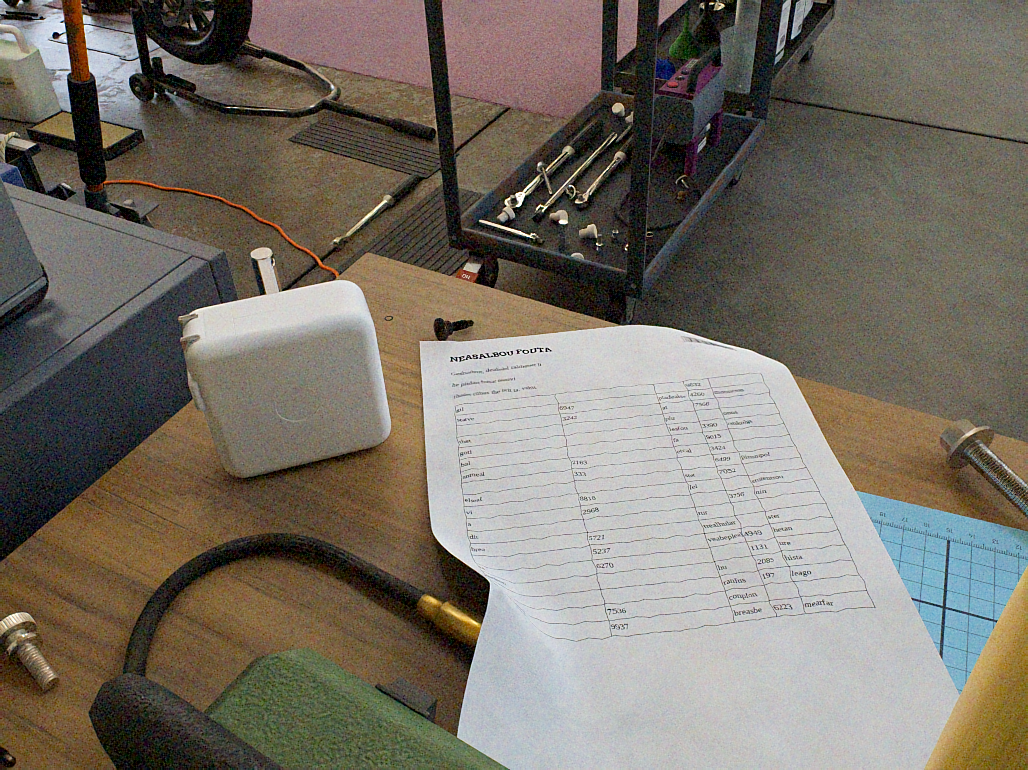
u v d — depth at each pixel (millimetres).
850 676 389
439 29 1761
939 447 493
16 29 2811
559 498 474
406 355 569
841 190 2454
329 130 2834
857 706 379
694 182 2233
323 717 275
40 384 501
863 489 473
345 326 449
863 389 1868
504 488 481
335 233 2394
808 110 2814
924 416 511
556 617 419
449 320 594
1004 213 2338
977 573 427
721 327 2037
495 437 509
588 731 378
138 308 548
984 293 2091
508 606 384
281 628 424
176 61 3307
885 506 459
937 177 2484
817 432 503
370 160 2678
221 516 476
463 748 275
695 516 461
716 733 373
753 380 536
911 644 400
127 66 3290
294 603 434
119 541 467
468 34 3374
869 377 1894
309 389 465
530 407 526
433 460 498
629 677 396
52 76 3249
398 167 2639
